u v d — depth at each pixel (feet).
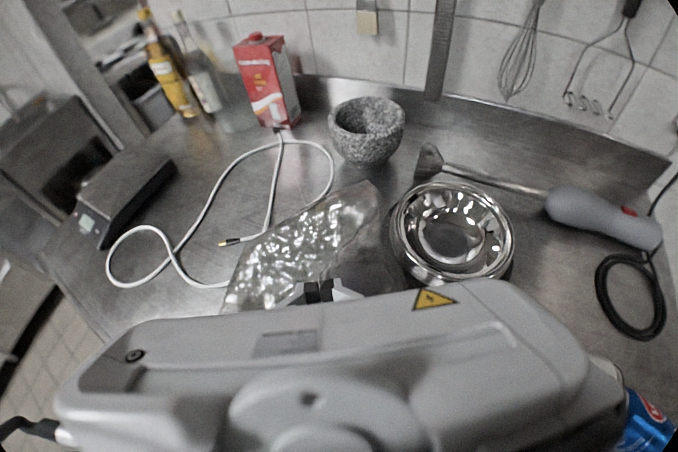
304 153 1.666
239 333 0.338
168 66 1.767
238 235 1.333
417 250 1.116
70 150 3.950
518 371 0.210
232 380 0.262
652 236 0.880
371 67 1.594
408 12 1.236
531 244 1.115
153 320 0.384
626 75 0.904
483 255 1.059
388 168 1.503
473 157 1.490
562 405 0.191
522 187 1.154
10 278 3.314
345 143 1.294
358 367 0.214
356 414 0.202
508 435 0.187
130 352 0.296
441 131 1.662
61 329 4.077
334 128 1.292
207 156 1.781
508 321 0.287
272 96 1.638
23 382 3.382
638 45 0.773
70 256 1.385
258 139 1.822
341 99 1.830
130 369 0.266
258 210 1.420
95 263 1.328
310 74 1.802
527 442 0.174
